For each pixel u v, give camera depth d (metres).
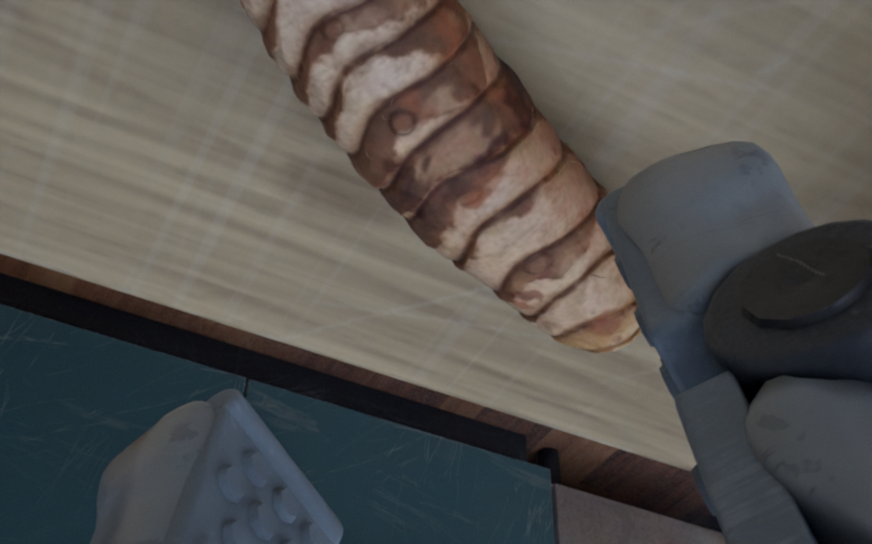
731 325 0.062
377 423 1.630
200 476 0.083
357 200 0.173
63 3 0.147
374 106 0.131
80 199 0.173
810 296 0.059
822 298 0.058
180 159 0.167
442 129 0.135
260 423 0.094
